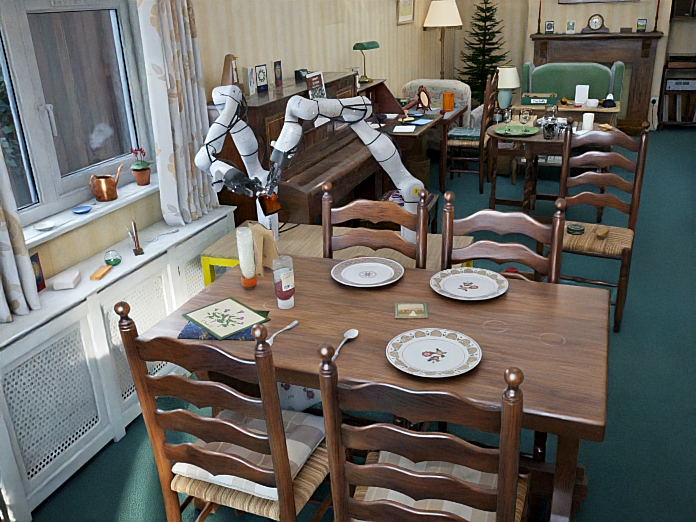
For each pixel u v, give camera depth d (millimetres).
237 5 3709
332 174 3715
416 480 1413
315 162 3887
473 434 2691
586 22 7855
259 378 1493
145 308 2867
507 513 1390
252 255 2244
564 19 7929
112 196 2937
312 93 3824
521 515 1687
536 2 7972
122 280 2661
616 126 7763
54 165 2781
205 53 3465
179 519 1888
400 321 2037
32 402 2323
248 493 1767
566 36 7789
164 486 1829
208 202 3338
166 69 2888
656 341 3327
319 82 3916
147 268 2804
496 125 5045
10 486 2231
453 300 2159
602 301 2110
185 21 3007
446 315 2062
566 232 3515
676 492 2342
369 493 1674
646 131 3378
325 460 1882
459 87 6285
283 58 4295
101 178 2970
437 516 1446
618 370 3092
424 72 7594
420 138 6470
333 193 3701
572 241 3404
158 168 3015
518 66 8657
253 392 2553
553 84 6012
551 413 1581
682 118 8043
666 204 5352
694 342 3303
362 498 1737
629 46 7732
